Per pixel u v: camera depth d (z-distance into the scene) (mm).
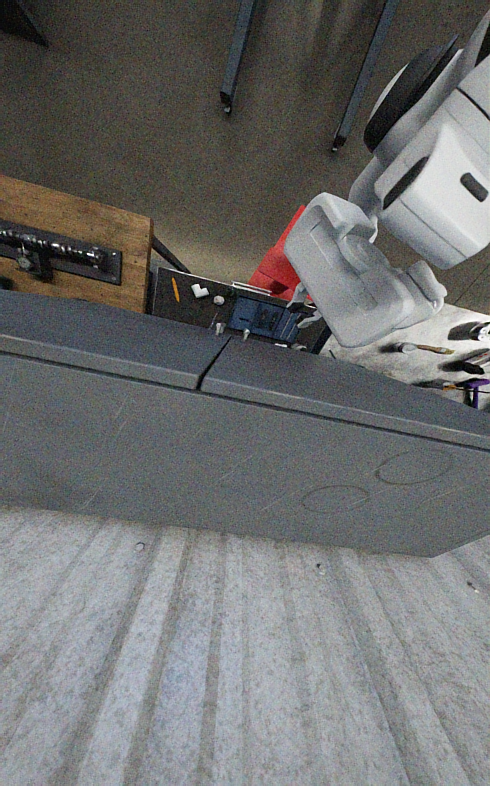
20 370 145
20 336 138
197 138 1238
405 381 1210
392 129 318
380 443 180
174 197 1387
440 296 156
